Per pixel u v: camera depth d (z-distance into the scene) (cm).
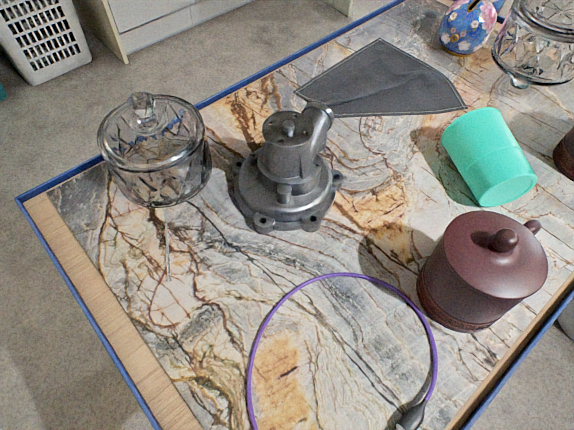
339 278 43.8
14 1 156.6
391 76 63.0
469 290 34.4
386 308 42.0
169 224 47.5
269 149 43.1
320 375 38.2
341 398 37.1
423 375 38.3
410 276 44.1
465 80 63.3
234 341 39.9
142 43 198.7
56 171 155.0
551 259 45.5
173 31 205.9
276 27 212.2
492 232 35.8
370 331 40.6
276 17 217.6
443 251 35.8
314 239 46.6
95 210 48.5
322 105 52.2
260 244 46.1
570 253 46.0
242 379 37.9
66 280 42.5
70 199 49.4
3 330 120.3
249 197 46.4
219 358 38.9
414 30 70.9
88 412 108.2
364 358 39.1
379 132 56.6
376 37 69.6
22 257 134.1
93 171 51.9
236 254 45.4
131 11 178.5
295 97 60.6
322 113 51.8
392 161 53.6
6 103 176.2
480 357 39.3
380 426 35.8
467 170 48.0
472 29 61.9
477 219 37.0
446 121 58.0
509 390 112.6
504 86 62.6
